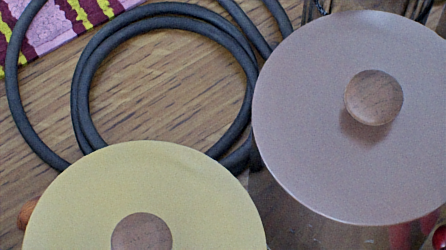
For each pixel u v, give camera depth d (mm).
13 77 654
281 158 510
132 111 658
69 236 494
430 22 681
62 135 652
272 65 528
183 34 677
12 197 638
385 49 529
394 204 502
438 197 505
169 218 497
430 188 505
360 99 497
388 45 530
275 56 530
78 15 676
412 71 524
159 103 660
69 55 671
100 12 677
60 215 498
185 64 669
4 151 648
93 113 657
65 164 637
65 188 504
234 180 507
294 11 683
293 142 511
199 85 664
